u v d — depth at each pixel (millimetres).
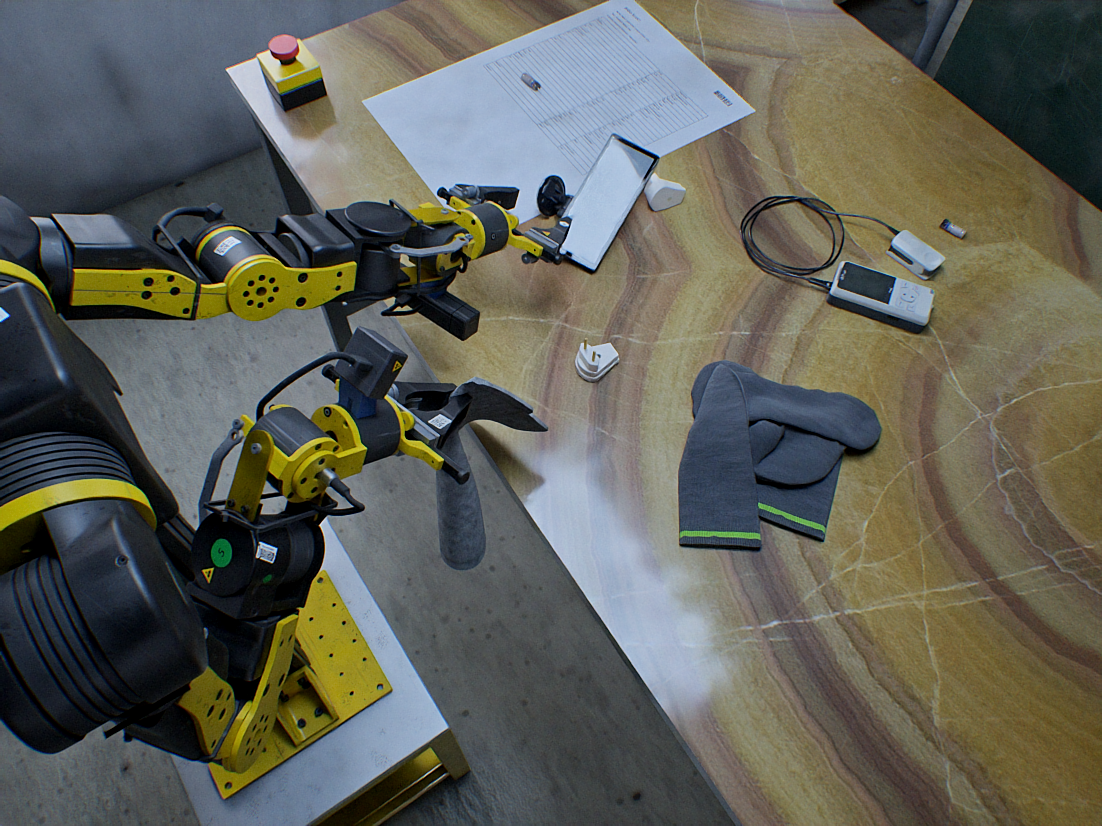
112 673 430
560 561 894
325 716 1093
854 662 838
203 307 706
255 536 605
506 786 1502
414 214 845
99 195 2122
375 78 1255
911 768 790
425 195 1140
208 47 1986
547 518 910
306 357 1948
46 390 468
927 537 904
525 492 925
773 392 976
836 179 1164
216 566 614
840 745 799
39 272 619
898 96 1249
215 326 1988
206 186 2208
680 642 845
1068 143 1223
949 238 1113
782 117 1224
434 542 1728
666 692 821
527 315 1043
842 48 1302
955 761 793
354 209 811
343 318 1781
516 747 1534
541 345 1021
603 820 1477
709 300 1058
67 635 420
